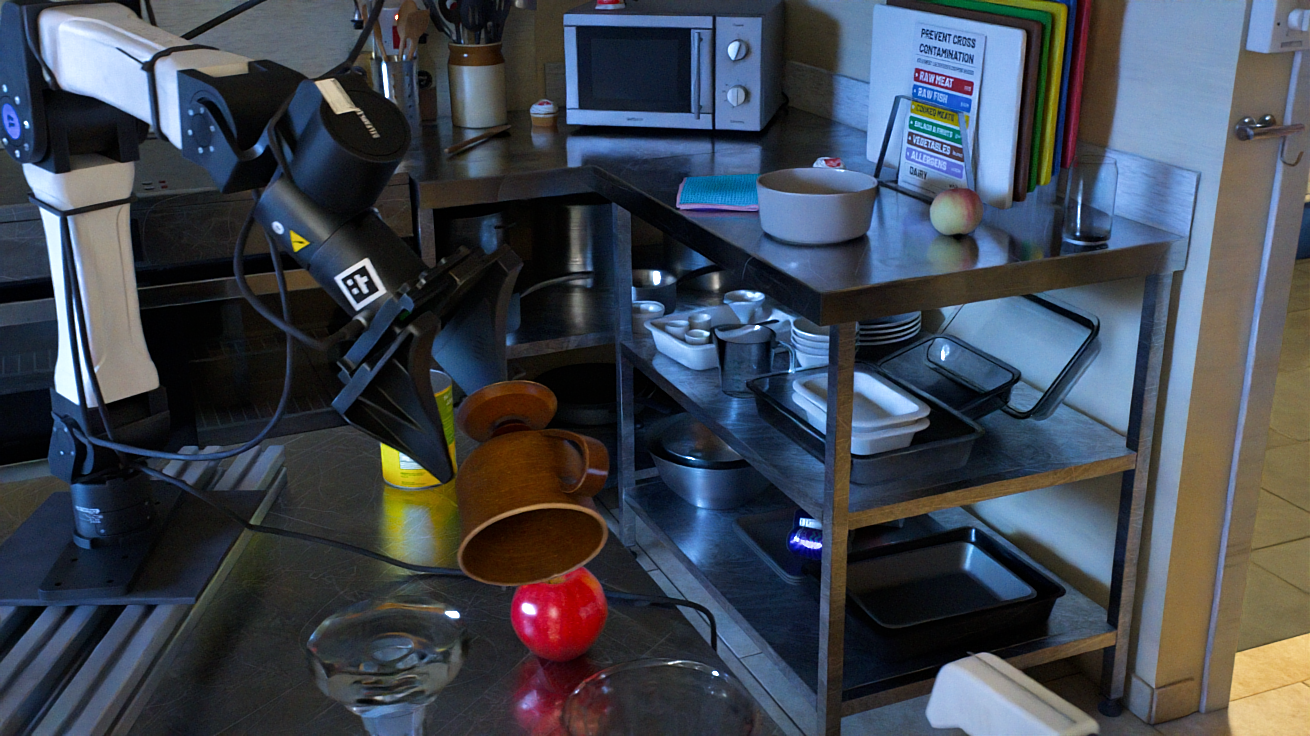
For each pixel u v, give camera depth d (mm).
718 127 3066
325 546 1306
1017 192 2362
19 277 2500
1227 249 2250
